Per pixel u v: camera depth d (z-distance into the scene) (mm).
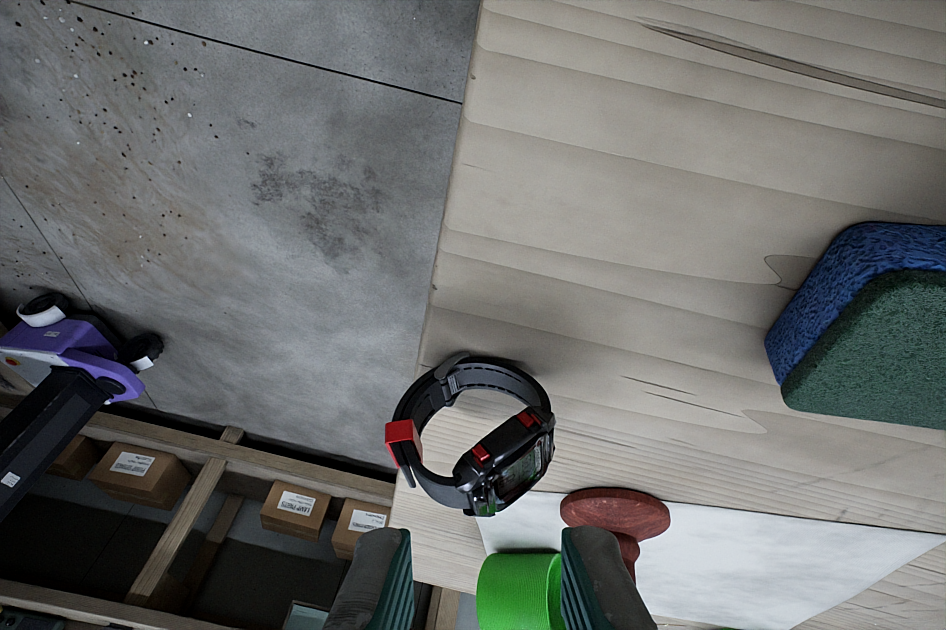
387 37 910
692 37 117
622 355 211
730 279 170
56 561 2381
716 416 232
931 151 128
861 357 145
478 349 226
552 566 433
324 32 924
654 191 150
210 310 1690
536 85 132
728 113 129
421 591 2574
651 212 156
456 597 2080
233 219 1340
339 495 2379
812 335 155
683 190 148
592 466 293
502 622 384
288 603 2429
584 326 202
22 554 2379
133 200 1352
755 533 320
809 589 377
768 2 110
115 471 2266
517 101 137
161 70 1043
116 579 2372
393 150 1091
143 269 1581
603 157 145
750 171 140
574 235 168
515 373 218
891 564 316
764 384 209
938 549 291
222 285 1571
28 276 1727
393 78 967
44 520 2487
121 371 1675
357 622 87
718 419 234
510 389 231
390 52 930
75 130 1205
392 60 941
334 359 1784
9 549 2384
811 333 155
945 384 147
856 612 399
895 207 140
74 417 1654
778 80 121
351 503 2362
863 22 110
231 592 2417
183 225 1393
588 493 312
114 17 976
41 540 2428
